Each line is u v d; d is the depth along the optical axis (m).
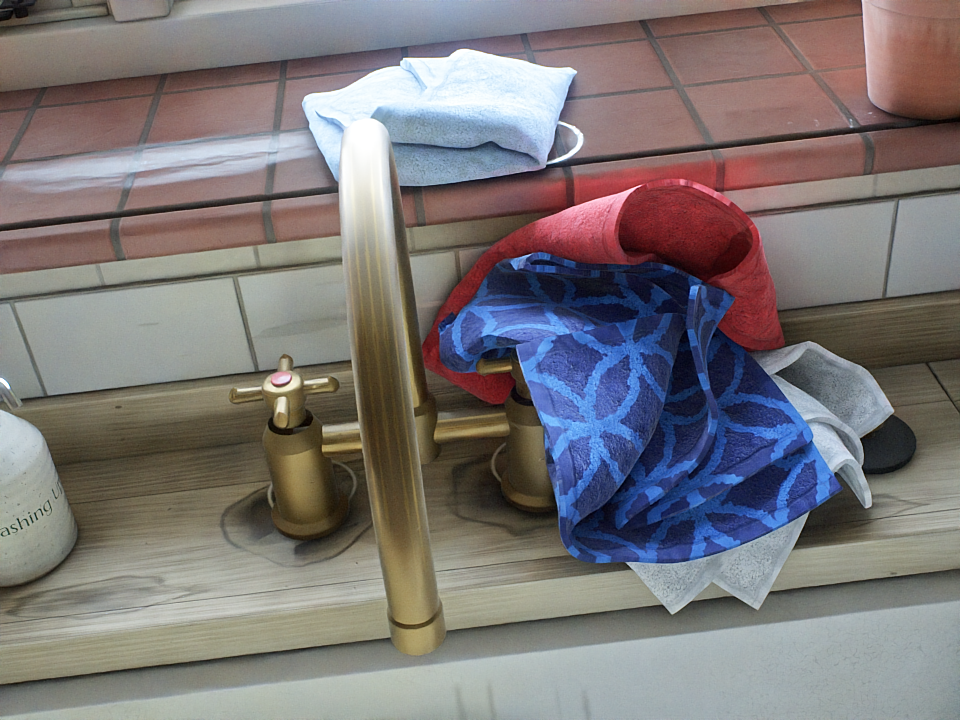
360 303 0.490
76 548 0.823
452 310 0.836
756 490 0.751
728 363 0.801
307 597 0.768
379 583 0.773
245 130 0.891
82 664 0.773
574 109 0.872
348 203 0.513
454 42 0.999
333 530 0.814
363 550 0.798
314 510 0.804
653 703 0.807
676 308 0.784
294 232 0.792
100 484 0.877
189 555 0.808
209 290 0.833
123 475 0.883
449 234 0.830
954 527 0.770
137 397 0.868
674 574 0.746
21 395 0.871
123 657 0.772
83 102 0.962
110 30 0.976
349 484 0.853
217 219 0.785
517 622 0.790
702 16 1.000
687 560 0.730
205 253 0.823
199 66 0.999
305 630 0.771
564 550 0.782
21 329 0.841
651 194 0.751
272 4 0.979
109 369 0.864
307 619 0.766
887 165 0.799
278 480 0.792
